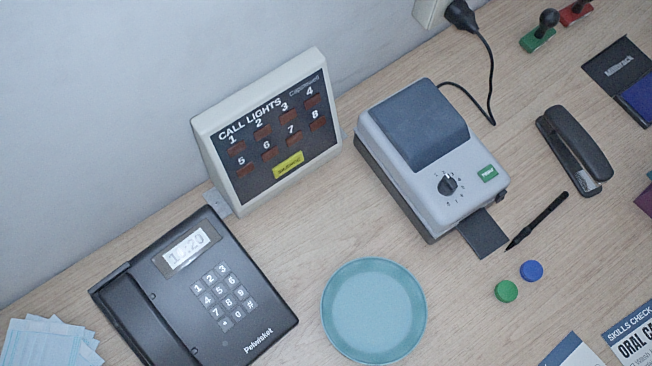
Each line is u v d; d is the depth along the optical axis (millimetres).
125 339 751
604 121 959
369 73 983
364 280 840
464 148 812
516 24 1023
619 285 859
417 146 789
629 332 832
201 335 770
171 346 724
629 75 991
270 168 824
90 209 761
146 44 574
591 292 854
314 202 886
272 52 734
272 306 796
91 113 605
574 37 1018
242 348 779
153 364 718
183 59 630
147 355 717
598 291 855
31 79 515
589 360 816
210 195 879
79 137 625
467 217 839
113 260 840
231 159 767
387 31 896
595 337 830
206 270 785
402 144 790
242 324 784
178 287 773
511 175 917
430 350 813
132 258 773
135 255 844
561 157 923
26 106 538
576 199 906
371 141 834
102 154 678
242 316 782
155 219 865
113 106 619
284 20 693
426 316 805
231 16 623
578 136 884
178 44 605
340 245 863
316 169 906
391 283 840
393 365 804
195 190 885
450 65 986
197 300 776
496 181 796
